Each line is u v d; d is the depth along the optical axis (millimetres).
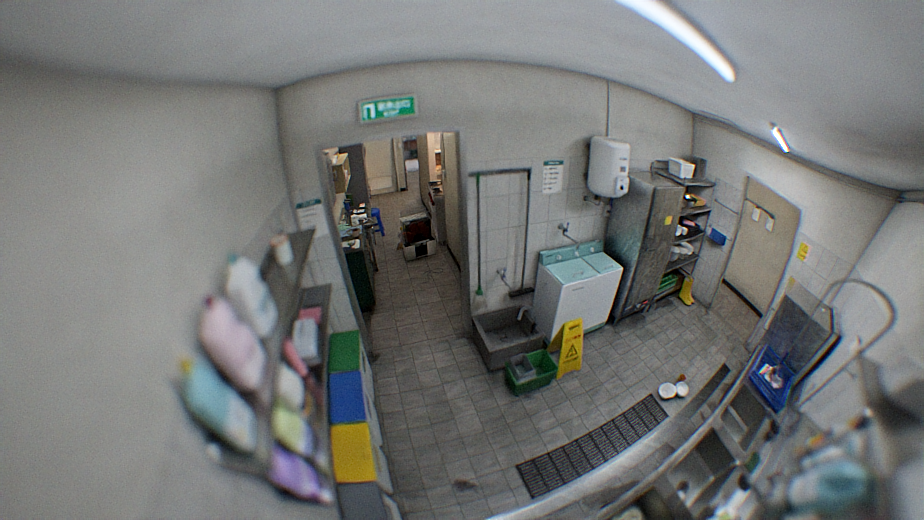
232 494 330
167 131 376
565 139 2234
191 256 586
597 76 1964
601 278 2534
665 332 2748
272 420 558
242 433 436
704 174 2443
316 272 2158
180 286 500
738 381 1071
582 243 2806
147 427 177
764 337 1189
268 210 1378
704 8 194
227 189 877
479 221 2299
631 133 2383
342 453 1348
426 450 1897
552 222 2610
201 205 663
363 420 1613
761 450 527
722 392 1733
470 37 1027
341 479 1176
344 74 1523
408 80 1684
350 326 2508
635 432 1773
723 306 2887
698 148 2629
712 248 2769
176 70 276
